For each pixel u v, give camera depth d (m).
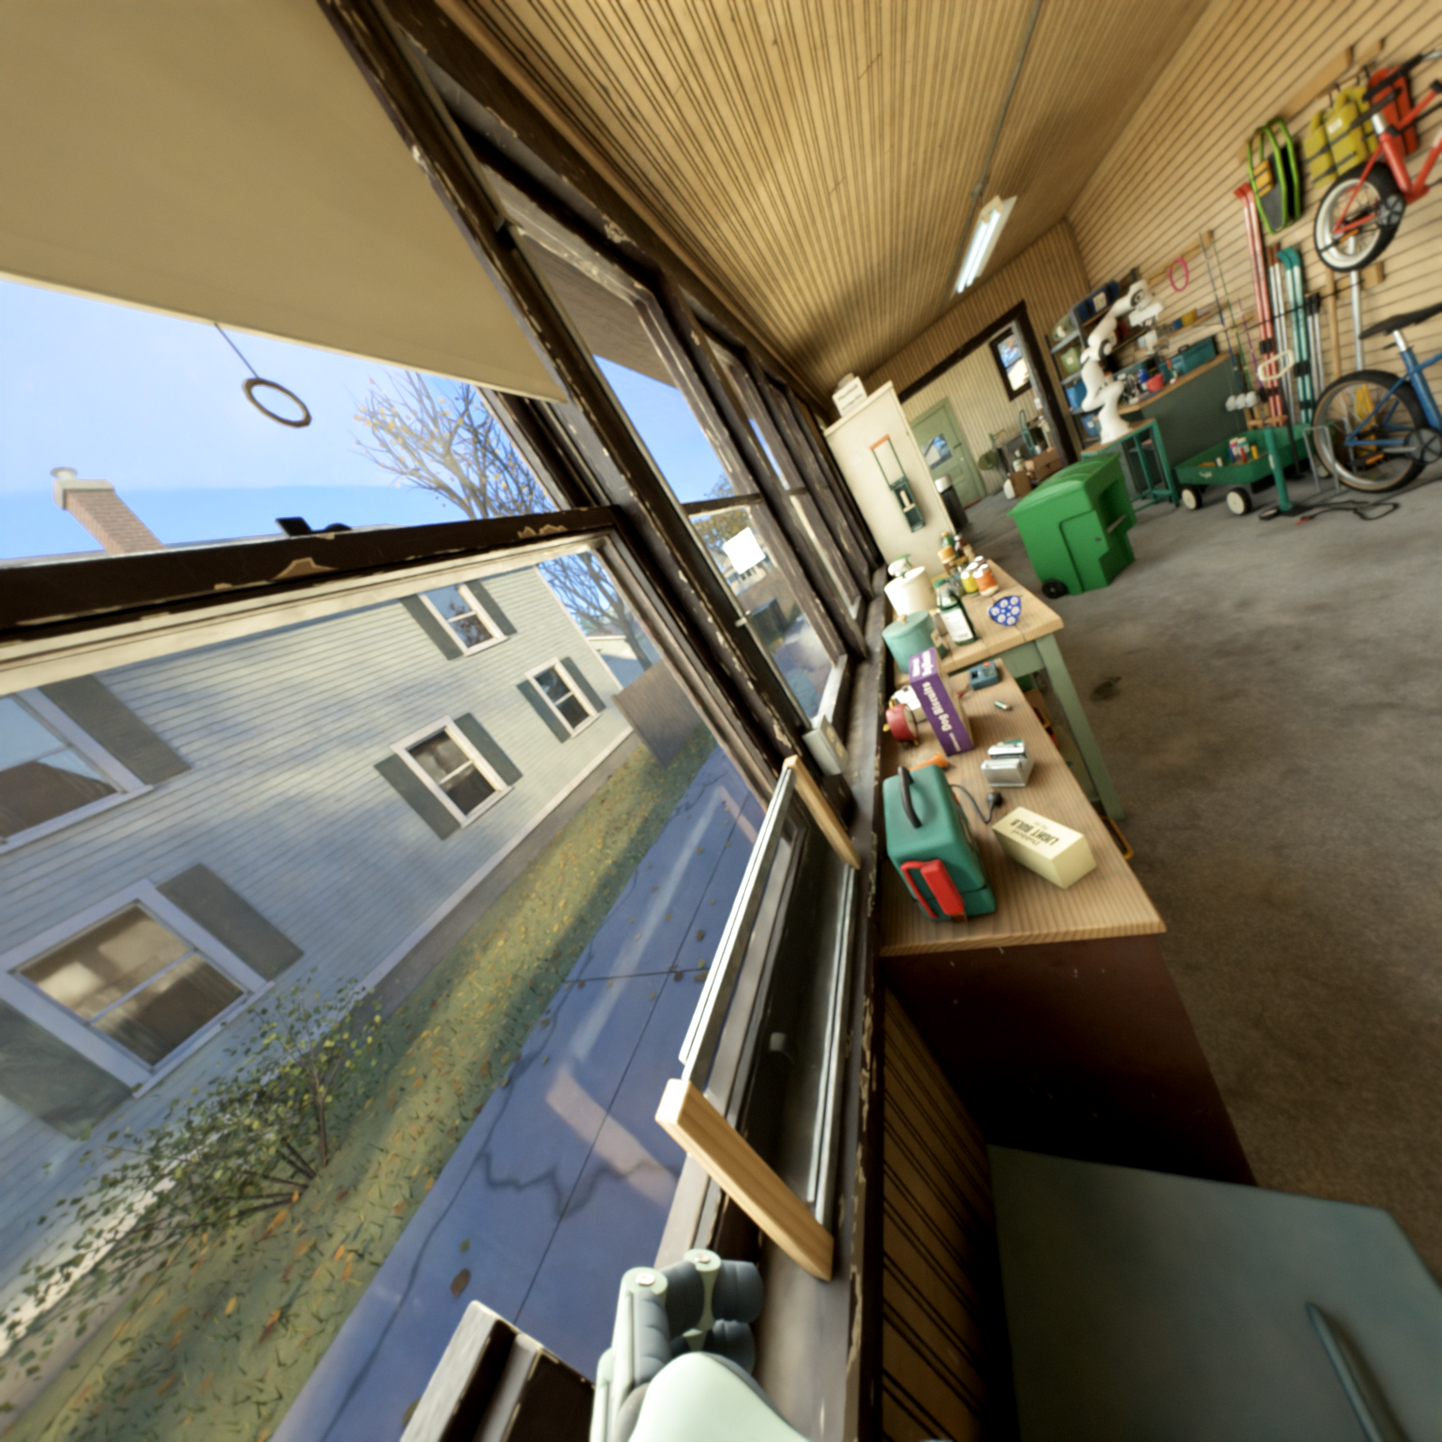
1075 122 2.693
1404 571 1.802
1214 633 2.114
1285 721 1.553
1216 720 1.710
